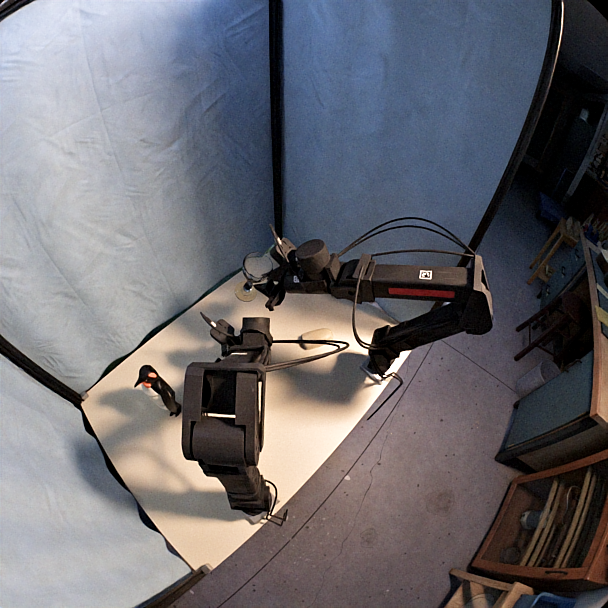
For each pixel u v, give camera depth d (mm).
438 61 342
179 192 620
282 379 750
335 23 390
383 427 1501
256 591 949
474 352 1789
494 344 1827
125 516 452
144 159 497
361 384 743
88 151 397
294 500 1262
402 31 333
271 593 946
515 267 2366
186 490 562
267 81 583
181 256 747
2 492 179
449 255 601
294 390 732
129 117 412
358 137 577
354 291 524
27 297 433
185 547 476
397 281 479
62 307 533
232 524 522
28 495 226
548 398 1111
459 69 326
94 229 504
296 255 535
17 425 324
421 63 366
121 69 332
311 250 525
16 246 371
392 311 859
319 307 896
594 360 822
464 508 1174
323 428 671
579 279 1374
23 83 206
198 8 328
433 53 336
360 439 1463
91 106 343
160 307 801
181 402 699
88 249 513
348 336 833
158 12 286
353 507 1235
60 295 514
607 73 856
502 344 1825
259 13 421
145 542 405
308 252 525
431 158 492
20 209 342
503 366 1713
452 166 463
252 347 502
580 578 263
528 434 1106
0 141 238
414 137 490
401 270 492
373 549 1088
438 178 504
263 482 474
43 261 439
